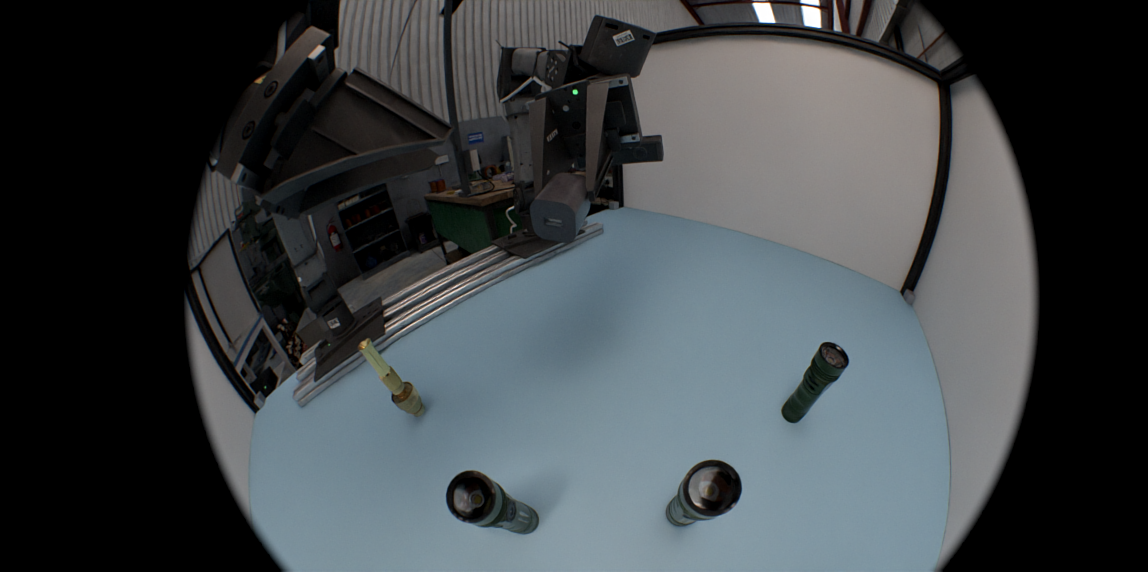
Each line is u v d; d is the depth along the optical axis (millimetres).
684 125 639
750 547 123
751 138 535
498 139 3797
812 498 142
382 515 125
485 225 1242
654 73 593
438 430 230
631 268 527
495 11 2302
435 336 371
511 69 340
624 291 456
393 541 106
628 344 346
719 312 391
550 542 145
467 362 324
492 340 362
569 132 205
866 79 227
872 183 360
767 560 108
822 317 356
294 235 160
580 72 242
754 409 242
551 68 241
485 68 2923
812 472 164
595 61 193
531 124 179
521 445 226
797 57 321
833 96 321
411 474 177
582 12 3438
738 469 189
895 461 125
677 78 562
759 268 507
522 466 206
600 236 692
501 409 262
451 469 193
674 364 310
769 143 509
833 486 143
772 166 537
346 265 2463
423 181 3091
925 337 254
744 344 327
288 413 169
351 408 228
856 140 340
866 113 282
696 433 230
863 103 273
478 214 1247
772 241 639
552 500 179
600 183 193
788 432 209
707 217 750
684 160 703
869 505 105
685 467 201
